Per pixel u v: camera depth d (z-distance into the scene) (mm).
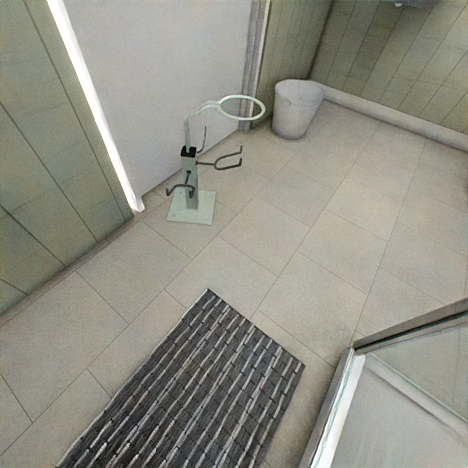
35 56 499
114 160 850
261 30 1073
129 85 767
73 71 568
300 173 1283
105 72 687
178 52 851
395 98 1590
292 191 1193
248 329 768
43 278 812
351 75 1661
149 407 631
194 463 572
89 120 659
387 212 1148
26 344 711
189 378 680
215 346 730
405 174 1340
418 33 1347
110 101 744
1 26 439
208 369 696
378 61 1527
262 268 919
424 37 1342
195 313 785
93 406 634
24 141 562
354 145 1484
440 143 1568
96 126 684
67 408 628
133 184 924
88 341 727
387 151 1469
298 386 693
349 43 1560
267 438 613
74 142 657
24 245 696
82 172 724
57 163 650
